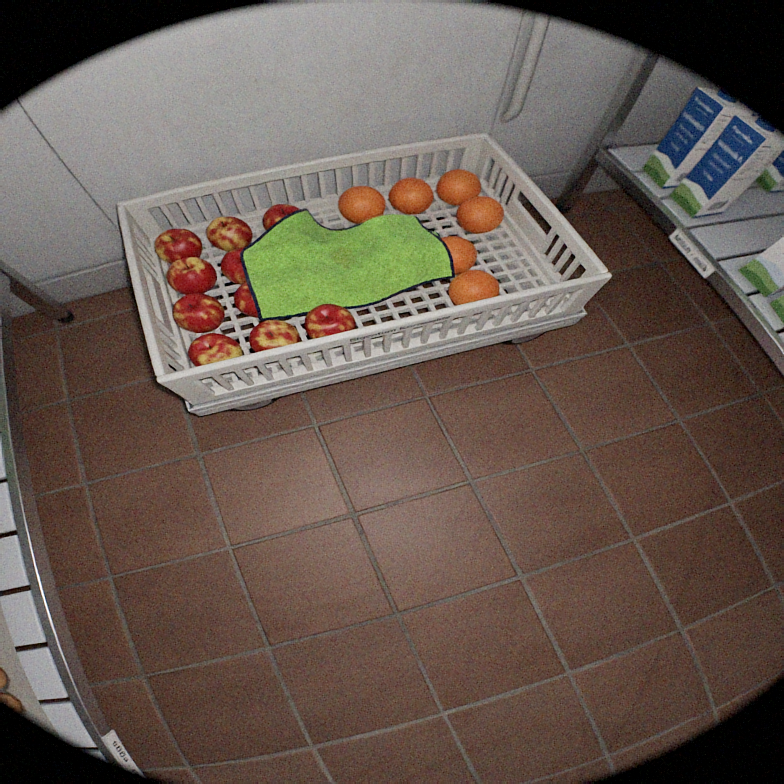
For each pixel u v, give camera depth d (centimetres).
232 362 53.9
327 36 49.8
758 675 63.3
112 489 75.4
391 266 64.6
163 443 78.5
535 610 68.9
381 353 65.0
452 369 84.1
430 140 69.0
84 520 73.2
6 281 68.0
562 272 92.6
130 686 63.5
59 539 71.9
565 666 65.6
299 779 58.4
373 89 61.0
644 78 60.6
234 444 78.7
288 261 65.7
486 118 72.2
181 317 62.4
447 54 57.0
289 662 65.7
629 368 84.5
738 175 59.9
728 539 72.7
